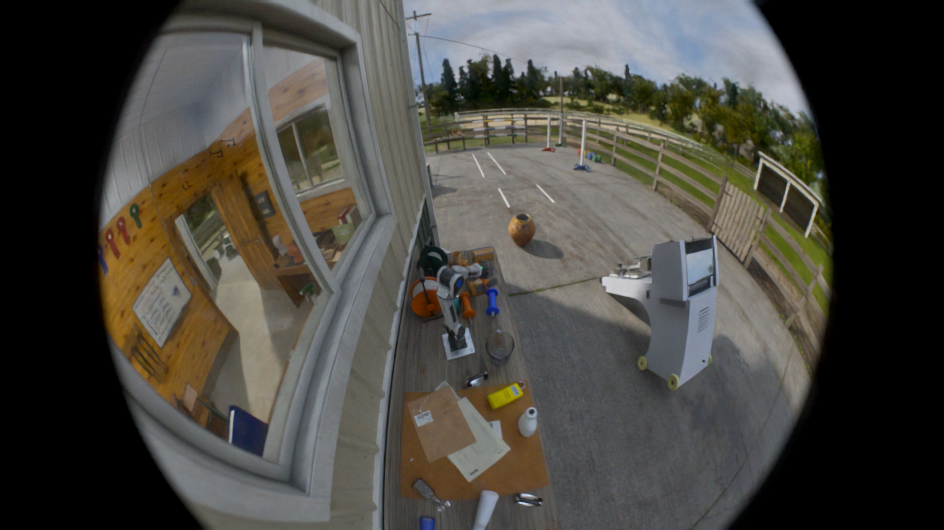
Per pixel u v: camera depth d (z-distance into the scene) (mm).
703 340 827
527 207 3964
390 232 1103
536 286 2388
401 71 1554
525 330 1955
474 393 802
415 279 1398
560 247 2898
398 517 366
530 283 2439
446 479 513
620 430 995
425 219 2307
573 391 1387
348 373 512
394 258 1161
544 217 3607
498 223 3595
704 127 24019
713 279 883
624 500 525
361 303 690
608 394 1271
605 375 1412
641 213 3435
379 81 986
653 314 1280
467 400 778
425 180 2167
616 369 1419
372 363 715
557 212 3710
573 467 901
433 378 878
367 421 554
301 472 207
